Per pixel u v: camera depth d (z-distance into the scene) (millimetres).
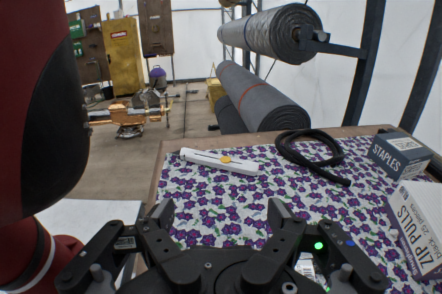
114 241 88
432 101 536
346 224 219
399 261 156
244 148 389
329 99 1310
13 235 171
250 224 235
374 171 306
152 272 67
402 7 561
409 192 179
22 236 185
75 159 123
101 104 3521
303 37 473
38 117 82
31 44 64
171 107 3105
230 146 398
